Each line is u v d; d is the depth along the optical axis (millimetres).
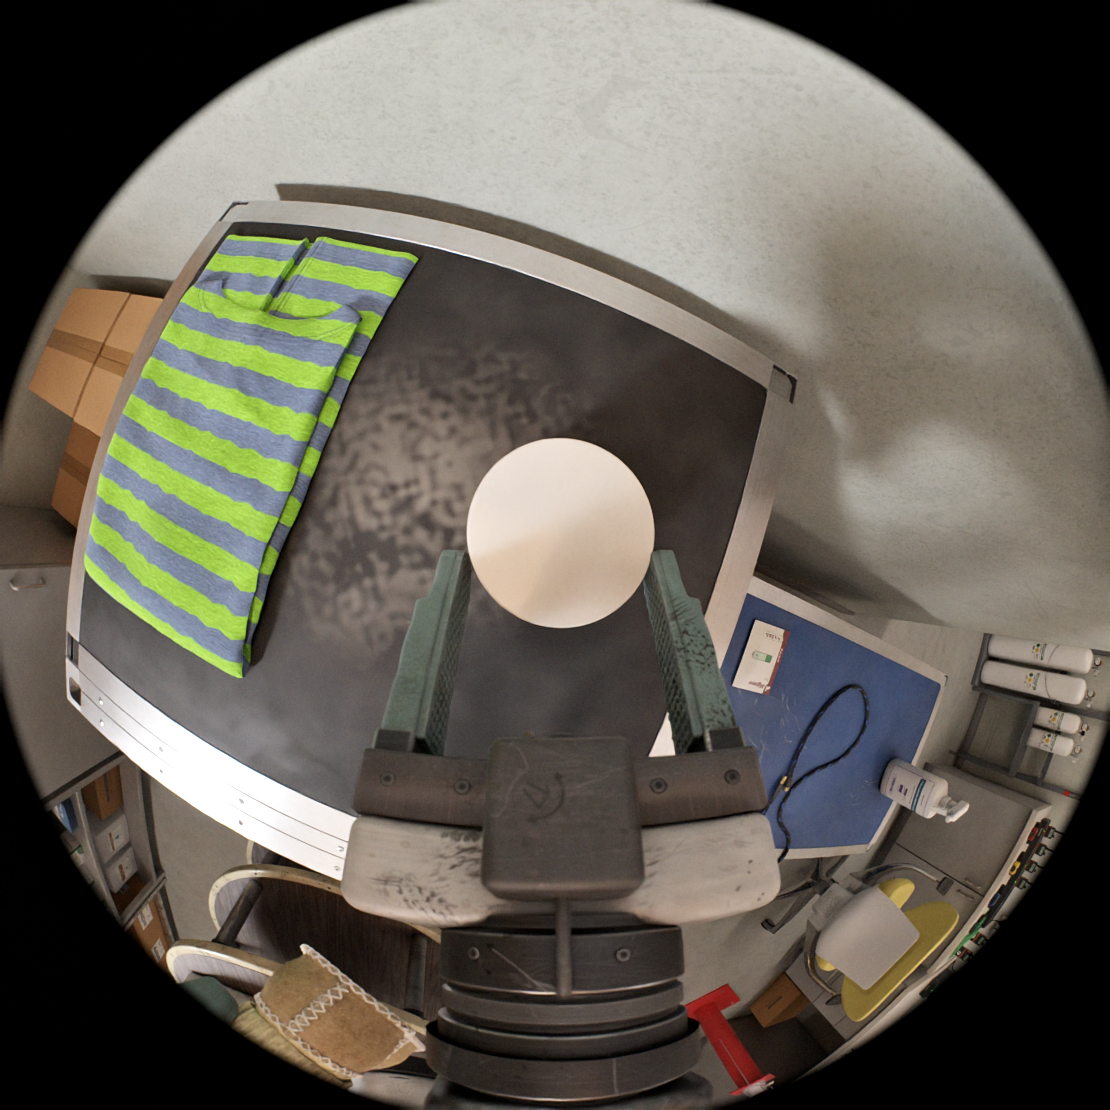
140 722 223
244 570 227
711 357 298
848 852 721
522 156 214
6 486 395
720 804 96
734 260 256
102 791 700
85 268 363
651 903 77
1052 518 257
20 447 425
